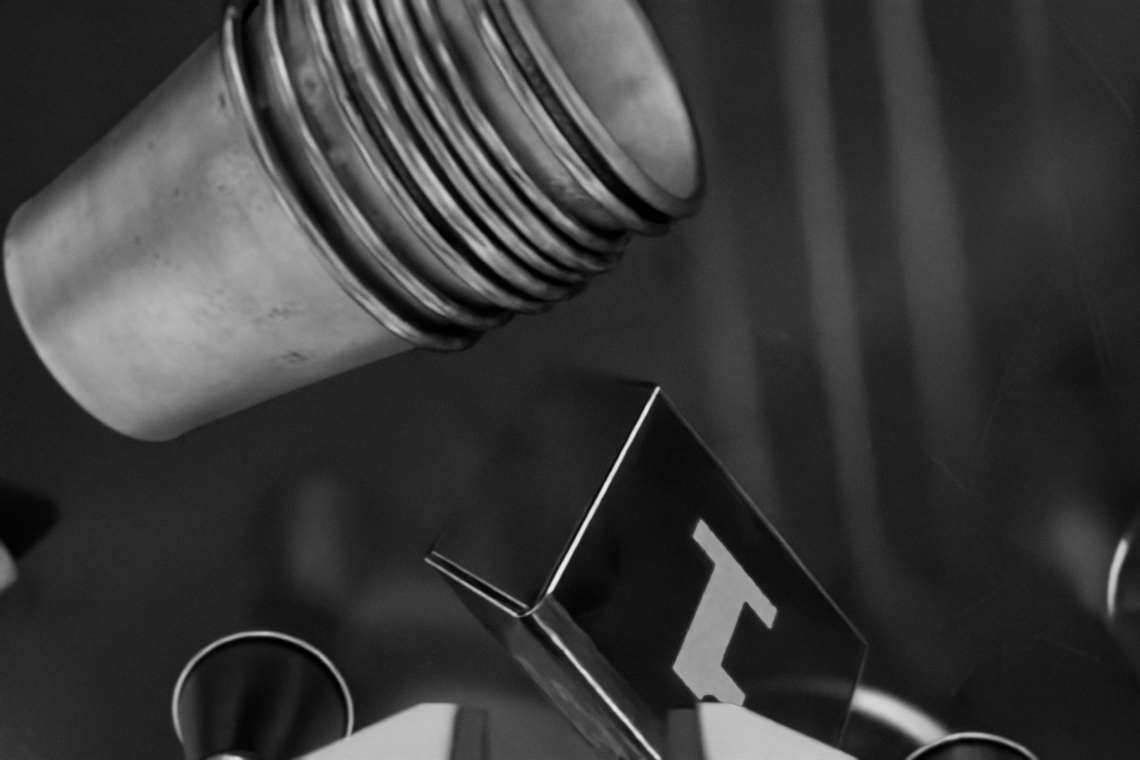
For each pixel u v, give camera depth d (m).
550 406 0.444
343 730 0.466
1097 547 0.455
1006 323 0.438
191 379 0.377
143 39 0.418
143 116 0.371
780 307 0.437
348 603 0.459
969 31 0.418
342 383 0.442
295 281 0.355
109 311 0.370
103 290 0.369
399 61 0.334
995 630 0.462
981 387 0.443
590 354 0.440
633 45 0.400
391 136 0.333
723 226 0.431
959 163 0.427
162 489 0.450
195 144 0.355
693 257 0.434
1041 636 0.462
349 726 0.467
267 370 0.376
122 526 0.453
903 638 0.463
